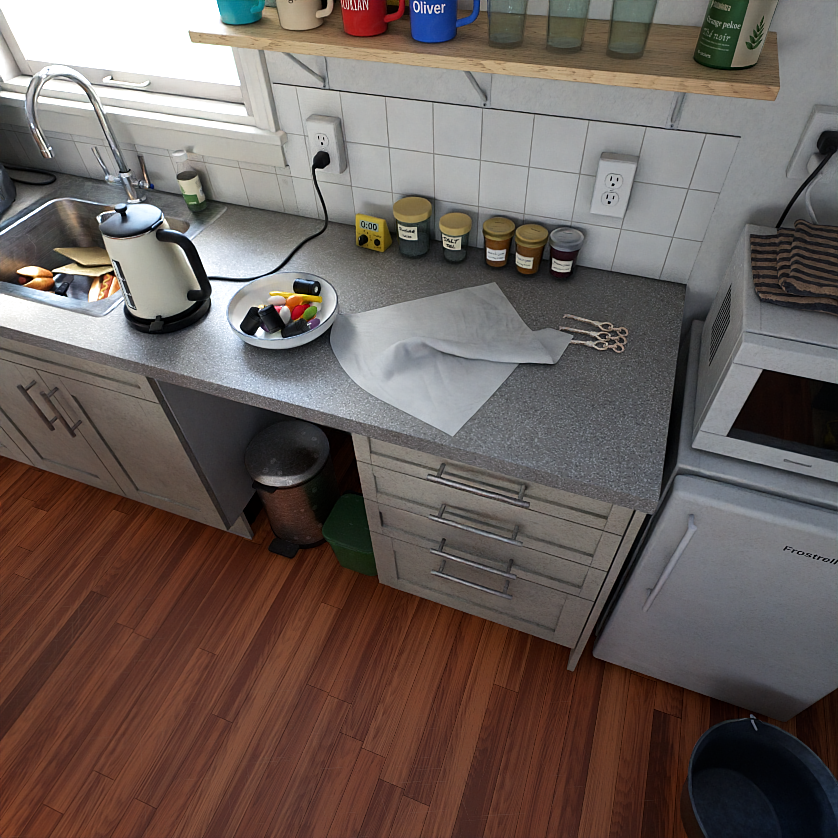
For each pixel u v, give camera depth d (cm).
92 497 208.5
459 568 144.2
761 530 102.8
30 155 175.8
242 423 172.8
